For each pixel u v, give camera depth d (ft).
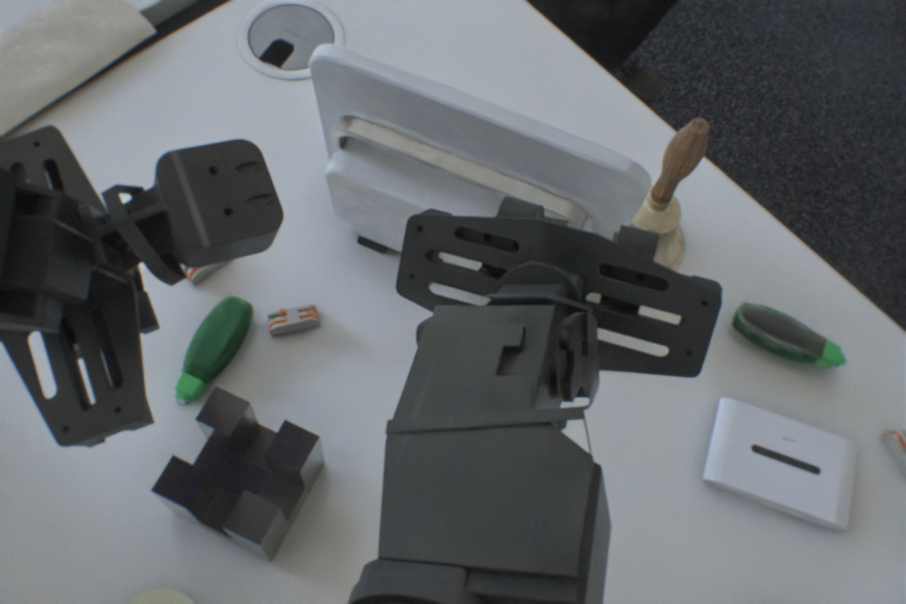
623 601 1.954
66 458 1.984
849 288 2.350
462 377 0.919
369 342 2.166
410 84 1.776
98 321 1.343
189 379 2.036
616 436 2.117
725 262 2.351
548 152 1.781
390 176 1.927
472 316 1.002
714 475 2.045
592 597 0.755
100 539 1.916
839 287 2.348
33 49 2.404
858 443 2.162
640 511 2.044
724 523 2.049
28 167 1.345
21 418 2.013
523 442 0.836
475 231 1.387
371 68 1.784
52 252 1.085
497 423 0.858
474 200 1.916
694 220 2.400
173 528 1.939
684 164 1.952
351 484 2.013
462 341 0.960
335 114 2.020
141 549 1.914
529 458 0.820
